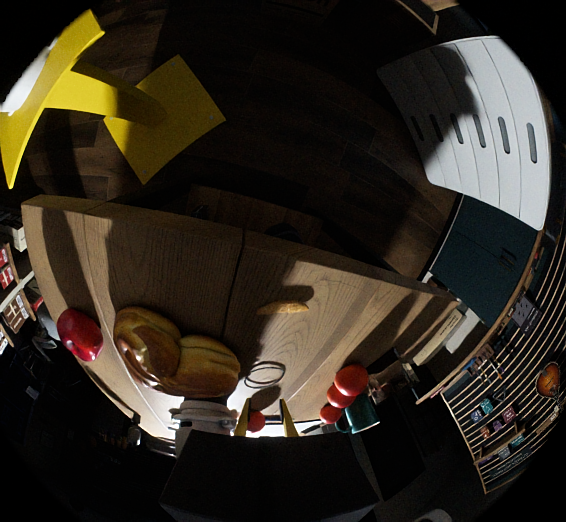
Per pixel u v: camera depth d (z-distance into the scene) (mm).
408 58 296
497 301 582
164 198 411
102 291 134
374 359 280
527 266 368
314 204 931
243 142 724
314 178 860
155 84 453
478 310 718
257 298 165
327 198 923
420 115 557
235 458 73
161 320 143
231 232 152
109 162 602
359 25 268
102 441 1747
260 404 305
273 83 581
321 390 309
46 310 338
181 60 412
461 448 1224
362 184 903
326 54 492
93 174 598
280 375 246
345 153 805
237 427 127
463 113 310
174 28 262
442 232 1155
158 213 139
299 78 575
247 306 168
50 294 117
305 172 839
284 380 257
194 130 640
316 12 255
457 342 1077
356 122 718
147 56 334
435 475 915
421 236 1148
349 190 913
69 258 108
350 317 201
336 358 246
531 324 371
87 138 473
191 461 63
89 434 1632
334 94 631
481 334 855
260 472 63
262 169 804
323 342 217
